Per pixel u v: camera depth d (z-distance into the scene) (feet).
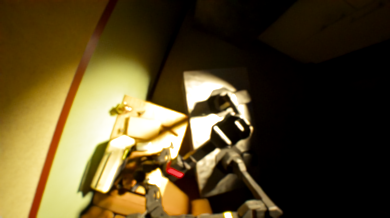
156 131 2.028
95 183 1.387
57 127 0.964
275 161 4.444
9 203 0.729
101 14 1.011
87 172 1.620
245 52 4.412
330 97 4.903
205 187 2.338
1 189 0.666
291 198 4.506
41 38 0.654
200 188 2.325
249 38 3.593
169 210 2.083
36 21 0.602
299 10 2.748
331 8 2.416
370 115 5.244
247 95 2.311
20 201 0.801
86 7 0.853
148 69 2.794
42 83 0.746
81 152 1.378
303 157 4.622
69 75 0.929
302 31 3.245
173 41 4.060
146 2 1.629
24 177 0.792
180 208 2.181
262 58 4.497
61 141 1.046
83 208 1.766
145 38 2.052
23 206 0.832
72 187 1.376
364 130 5.156
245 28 3.277
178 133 2.142
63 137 1.056
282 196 4.407
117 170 1.604
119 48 1.464
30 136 0.765
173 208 2.137
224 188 2.385
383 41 2.543
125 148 1.602
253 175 2.472
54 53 0.758
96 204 1.873
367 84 4.039
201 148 1.224
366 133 5.172
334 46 3.244
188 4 4.090
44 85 0.763
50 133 0.913
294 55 4.496
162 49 3.268
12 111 0.628
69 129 1.102
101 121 1.619
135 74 2.210
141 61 2.258
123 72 1.772
